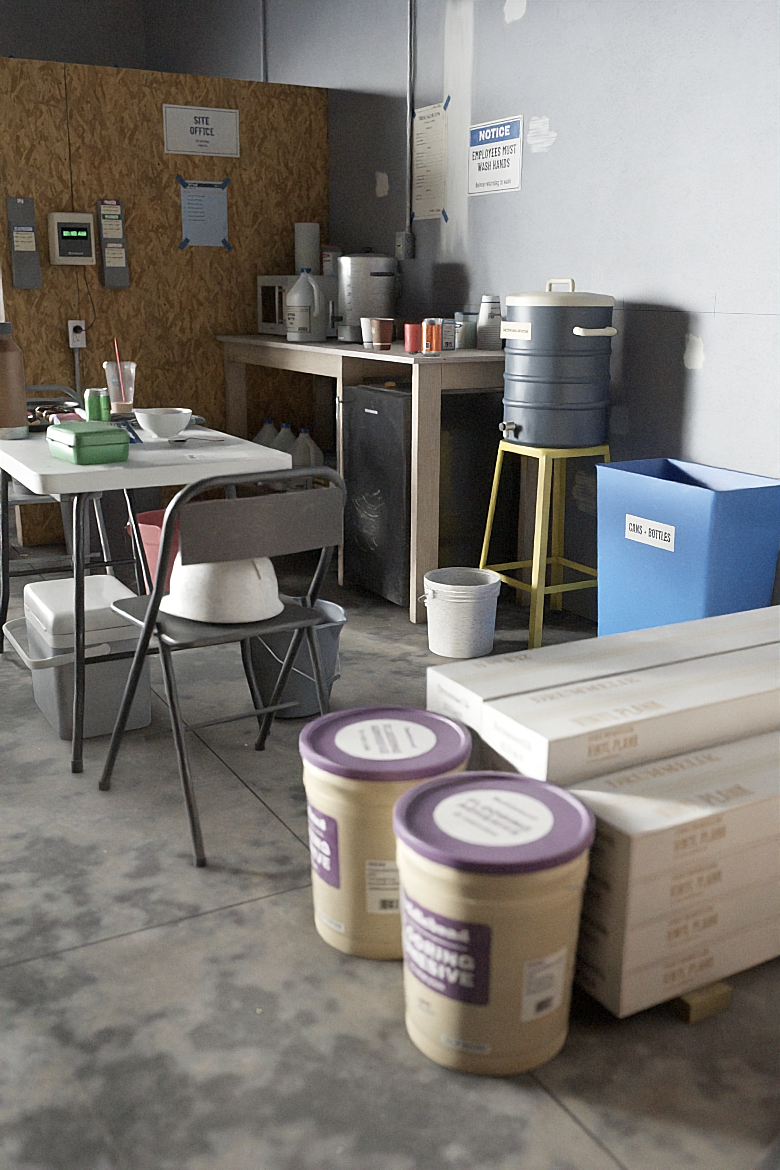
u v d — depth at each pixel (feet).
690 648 7.427
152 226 16.188
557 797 5.734
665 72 10.854
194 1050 5.603
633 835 5.423
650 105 11.088
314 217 17.348
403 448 12.444
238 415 17.214
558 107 12.327
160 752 9.192
